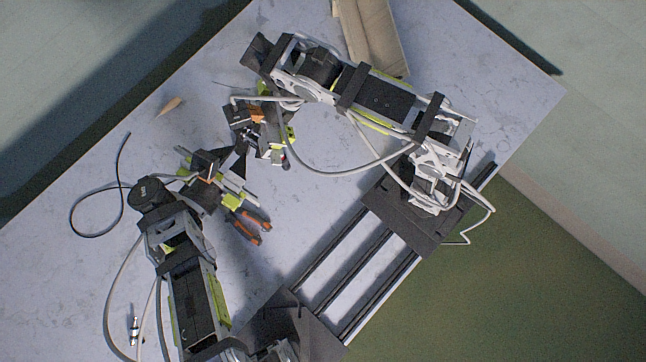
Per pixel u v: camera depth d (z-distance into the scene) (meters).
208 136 1.010
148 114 1.022
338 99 0.530
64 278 0.940
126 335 0.914
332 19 1.077
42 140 1.222
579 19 0.925
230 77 1.043
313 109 1.025
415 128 0.585
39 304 0.929
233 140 1.008
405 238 0.932
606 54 0.943
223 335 0.503
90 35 1.080
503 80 1.040
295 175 0.990
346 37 0.972
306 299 0.930
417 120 0.587
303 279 0.919
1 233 0.961
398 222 0.940
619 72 0.954
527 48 1.103
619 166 1.203
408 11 1.081
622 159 1.168
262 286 0.936
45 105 1.134
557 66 1.076
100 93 1.267
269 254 0.951
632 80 0.946
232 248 0.954
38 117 1.145
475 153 1.001
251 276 0.940
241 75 1.044
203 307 0.532
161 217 0.574
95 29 1.079
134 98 1.413
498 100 1.029
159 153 1.001
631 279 1.671
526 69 1.046
